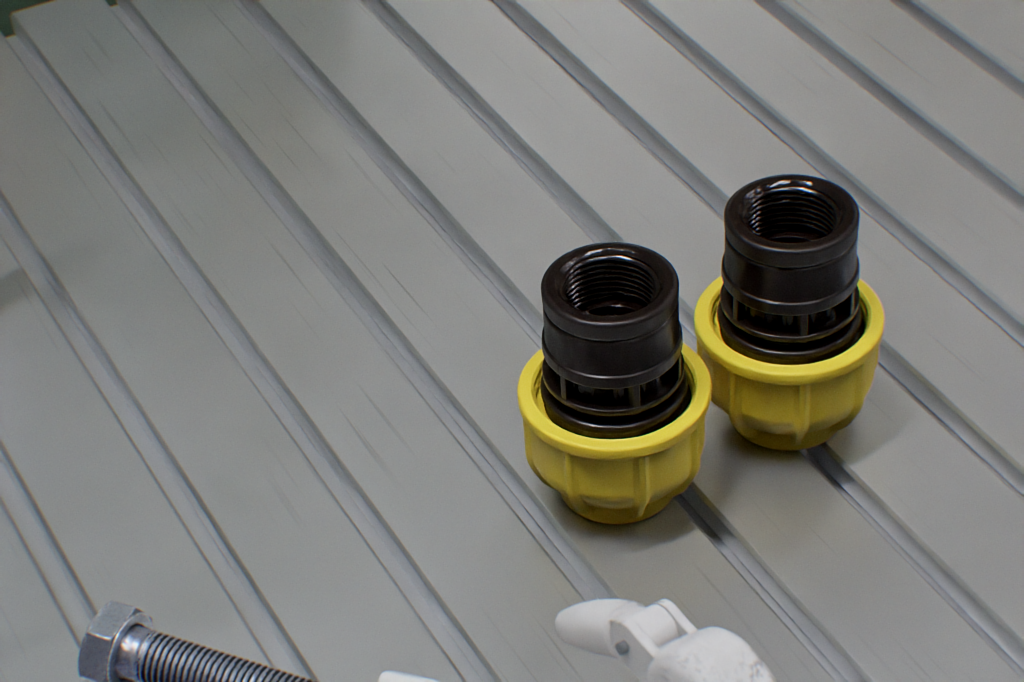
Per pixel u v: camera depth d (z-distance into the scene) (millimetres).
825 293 767
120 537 798
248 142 984
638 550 779
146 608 771
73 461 830
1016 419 820
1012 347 851
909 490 794
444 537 789
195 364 869
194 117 1001
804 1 1047
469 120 988
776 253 755
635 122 986
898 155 949
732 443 818
